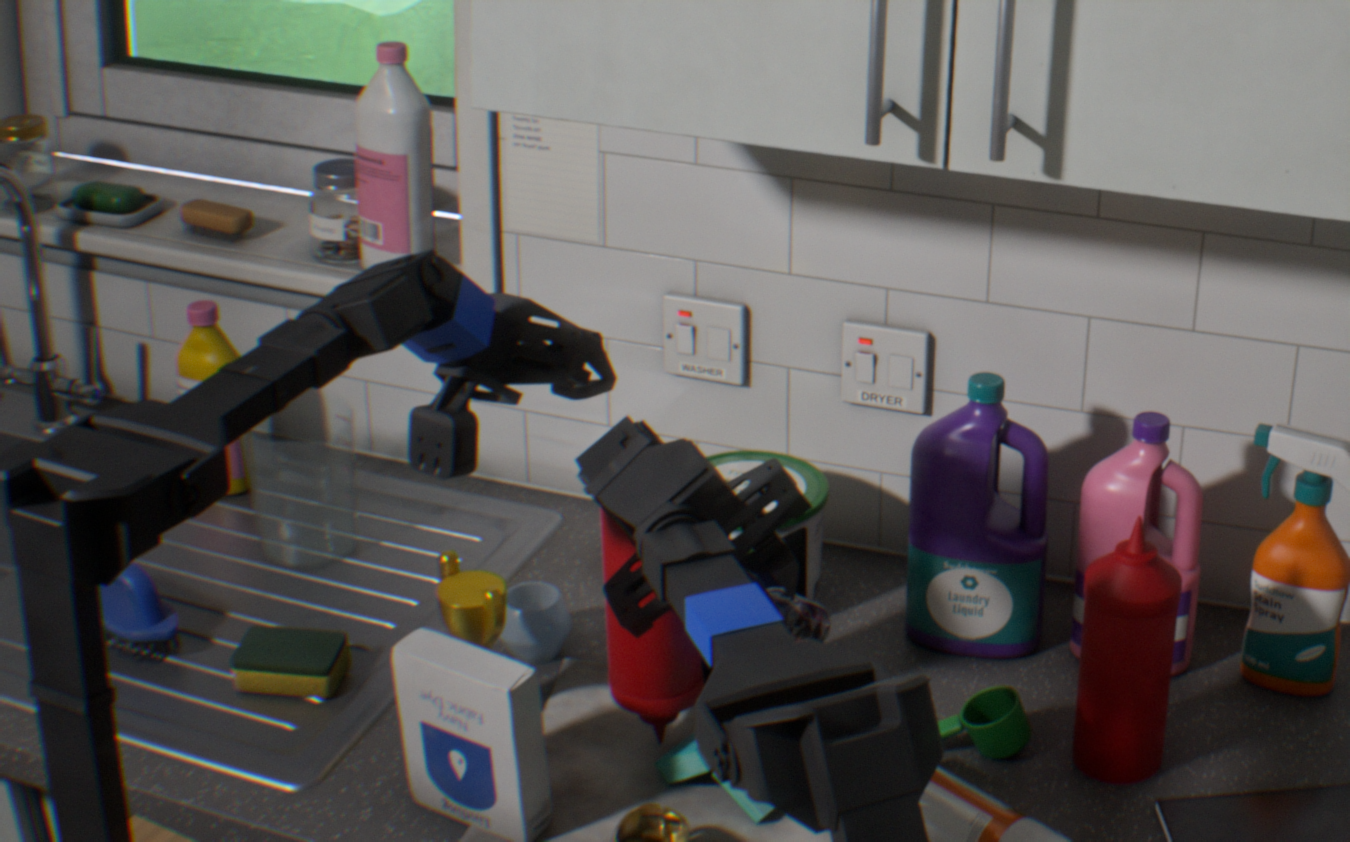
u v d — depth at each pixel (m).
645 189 1.708
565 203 1.725
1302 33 1.249
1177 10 1.256
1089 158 1.297
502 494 1.807
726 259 1.719
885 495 1.773
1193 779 1.472
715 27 1.306
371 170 1.747
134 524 0.811
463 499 1.780
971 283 1.690
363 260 1.790
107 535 0.812
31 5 1.986
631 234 1.725
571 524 1.767
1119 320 1.681
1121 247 1.659
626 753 1.414
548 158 1.713
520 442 1.817
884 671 0.891
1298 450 1.553
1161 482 1.579
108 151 2.030
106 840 0.835
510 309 1.237
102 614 1.424
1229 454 1.708
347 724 1.388
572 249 1.740
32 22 1.993
